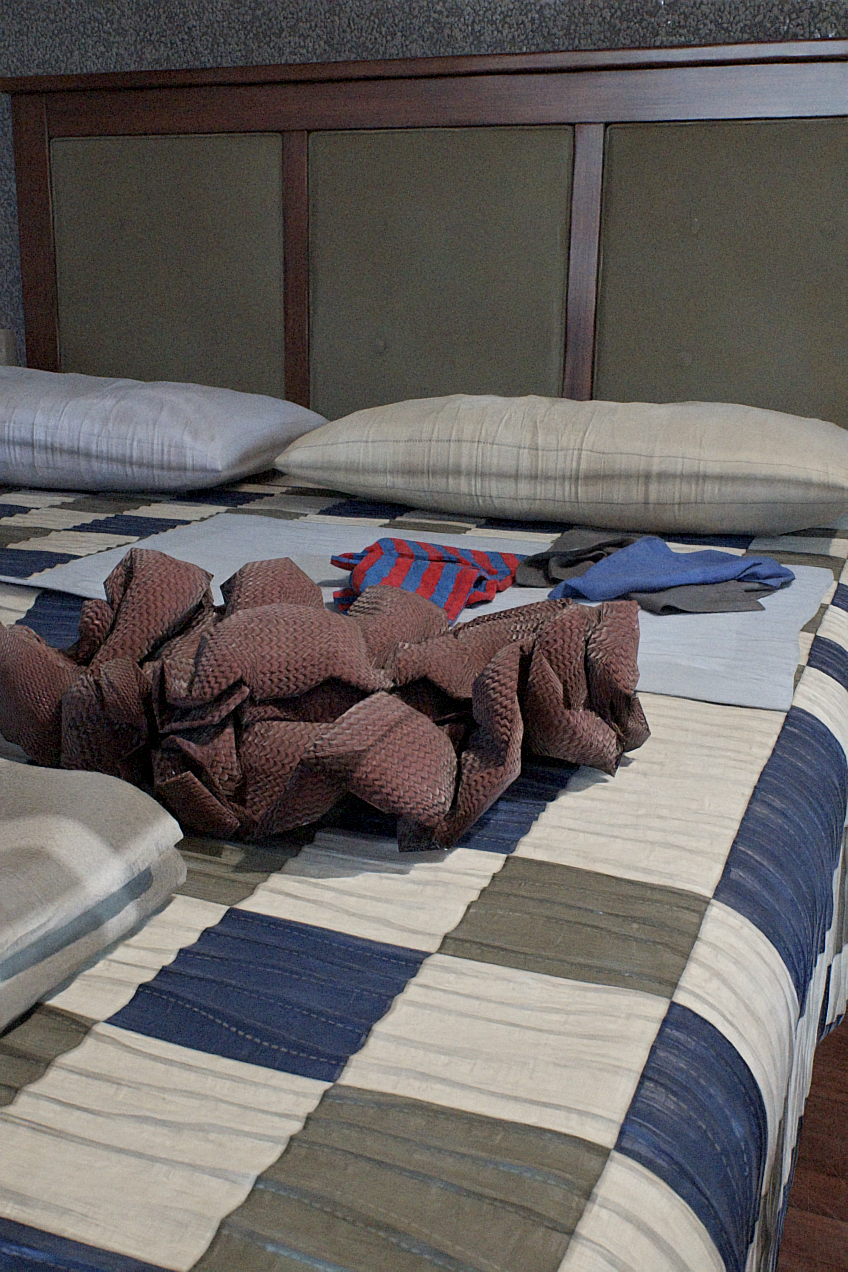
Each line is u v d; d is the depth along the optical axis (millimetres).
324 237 2105
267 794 712
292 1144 465
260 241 2151
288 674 731
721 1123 513
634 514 1486
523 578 1272
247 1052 521
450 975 578
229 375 2231
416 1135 471
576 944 609
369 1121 480
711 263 1873
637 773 812
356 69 2003
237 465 1695
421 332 2077
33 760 810
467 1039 529
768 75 1787
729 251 1858
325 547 1423
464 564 1270
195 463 1616
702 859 695
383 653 804
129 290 2277
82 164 2256
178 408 1670
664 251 1895
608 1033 531
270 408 1880
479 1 1960
